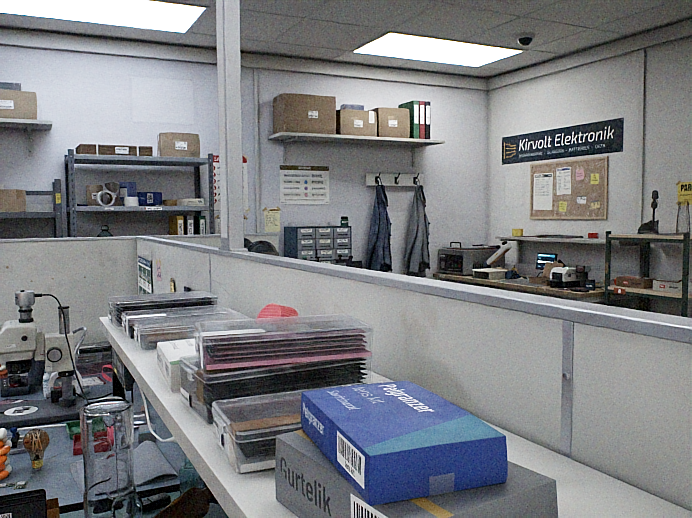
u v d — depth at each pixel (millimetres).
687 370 450
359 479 363
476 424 398
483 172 5830
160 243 2188
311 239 4793
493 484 378
